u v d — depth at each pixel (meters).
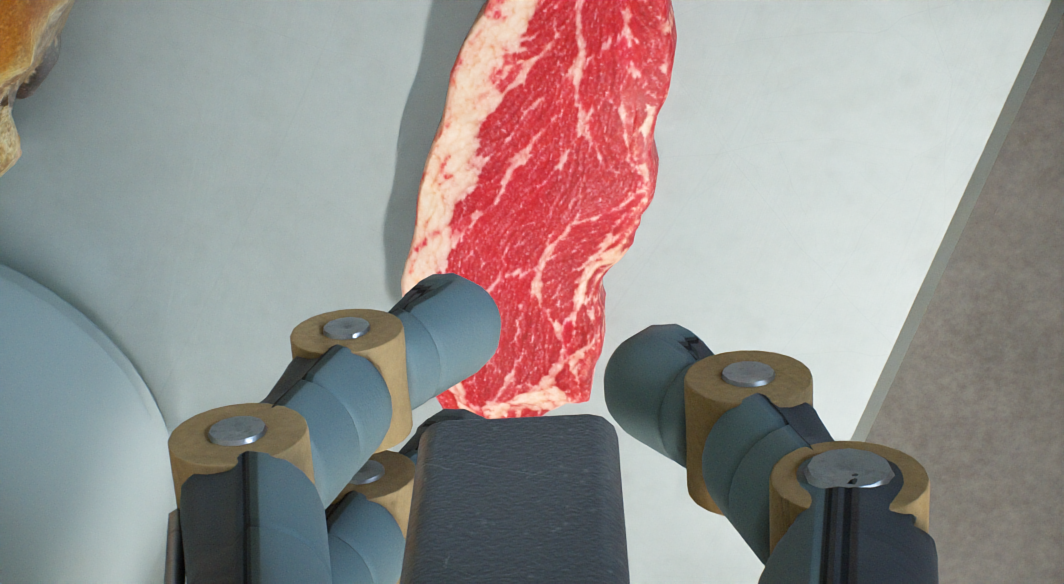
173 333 0.380
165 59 0.345
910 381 1.391
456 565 0.112
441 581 0.111
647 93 0.325
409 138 0.347
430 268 0.351
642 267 0.356
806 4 0.322
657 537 0.392
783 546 0.184
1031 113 1.259
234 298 0.373
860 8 0.321
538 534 0.115
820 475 0.192
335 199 0.357
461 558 0.113
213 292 0.373
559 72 0.324
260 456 0.186
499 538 0.115
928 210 0.341
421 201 0.344
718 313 0.359
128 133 0.355
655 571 0.397
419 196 0.343
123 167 0.359
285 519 0.175
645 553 0.395
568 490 0.120
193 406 0.389
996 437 1.408
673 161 0.343
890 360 0.361
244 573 0.165
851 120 0.333
